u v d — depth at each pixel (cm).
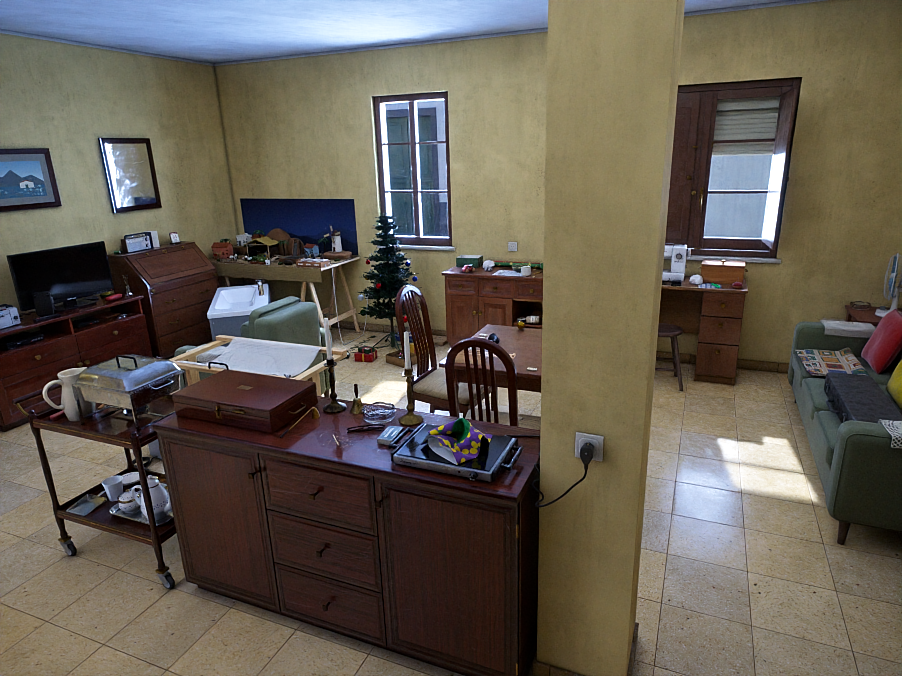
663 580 257.0
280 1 368.8
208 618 243.7
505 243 541.4
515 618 189.9
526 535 190.4
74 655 227.9
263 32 460.4
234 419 225.0
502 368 300.6
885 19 394.5
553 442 181.4
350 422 227.3
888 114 408.2
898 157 412.8
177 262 545.4
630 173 150.5
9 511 323.1
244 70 595.0
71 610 250.7
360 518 204.5
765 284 468.0
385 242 529.4
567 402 175.7
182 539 247.5
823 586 251.2
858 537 281.2
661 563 267.4
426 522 194.2
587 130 151.5
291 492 214.1
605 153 151.4
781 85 430.8
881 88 405.6
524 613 198.0
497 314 512.6
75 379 259.8
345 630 223.7
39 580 269.2
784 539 281.2
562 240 162.2
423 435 205.6
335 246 590.7
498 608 192.9
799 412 410.8
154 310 516.6
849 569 260.6
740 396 439.3
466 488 181.3
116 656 226.8
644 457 184.5
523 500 182.5
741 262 457.7
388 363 529.5
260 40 492.1
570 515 186.6
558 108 152.7
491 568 189.2
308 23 433.0
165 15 397.2
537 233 527.1
